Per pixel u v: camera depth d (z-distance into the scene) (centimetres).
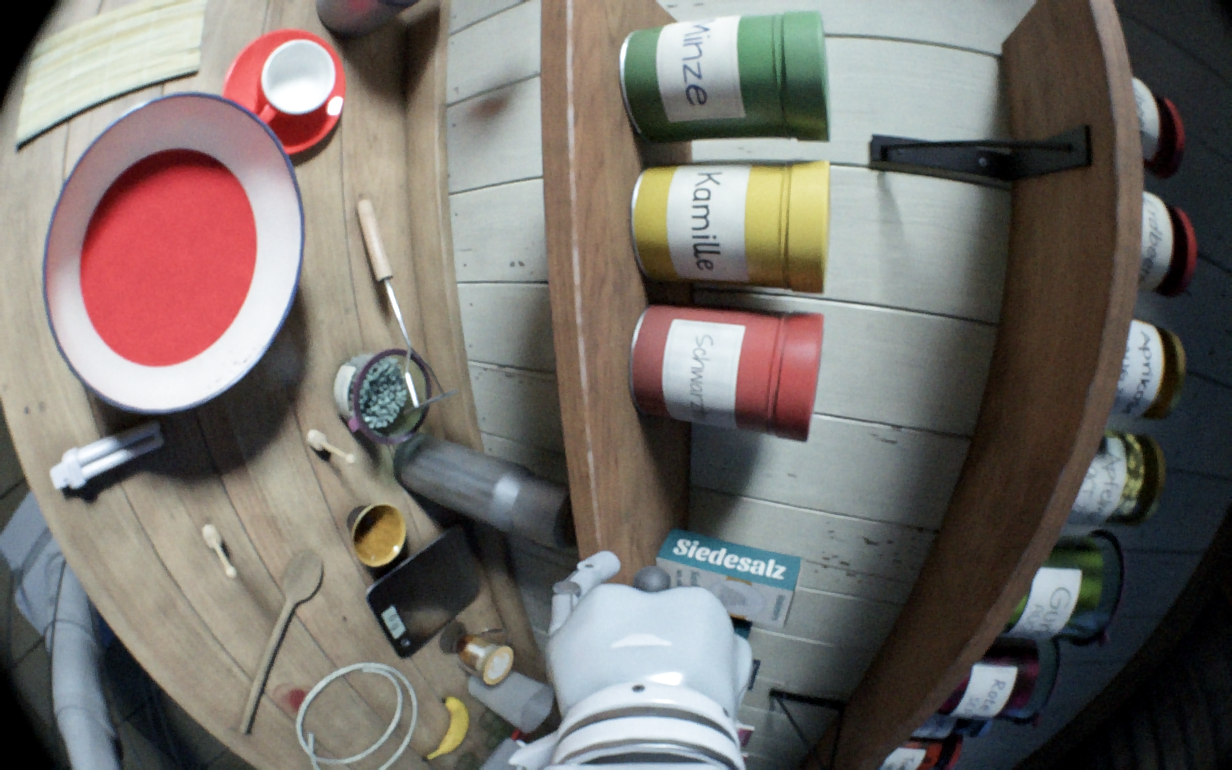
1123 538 26.8
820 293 26.5
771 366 26.4
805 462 42.9
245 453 35.0
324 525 45.4
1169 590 22.5
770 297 38.8
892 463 38.7
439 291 53.8
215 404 31.2
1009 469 23.9
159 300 21.7
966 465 33.7
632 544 36.2
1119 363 13.1
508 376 56.7
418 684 60.1
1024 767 39.4
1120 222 11.0
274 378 38.0
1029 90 17.5
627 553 35.4
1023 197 22.6
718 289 42.0
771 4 27.6
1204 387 17.5
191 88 18.8
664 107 23.6
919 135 27.4
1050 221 18.7
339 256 43.5
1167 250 11.6
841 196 32.6
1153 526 24.0
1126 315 12.3
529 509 46.0
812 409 28.6
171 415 26.1
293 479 41.1
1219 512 16.6
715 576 40.2
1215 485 17.2
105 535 17.0
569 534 46.2
